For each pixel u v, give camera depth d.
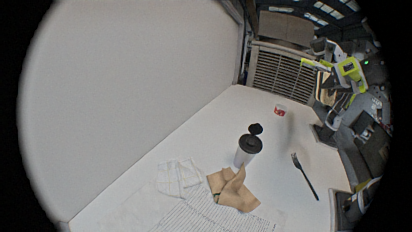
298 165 0.257
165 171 0.257
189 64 0.370
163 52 0.253
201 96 0.537
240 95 0.764
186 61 0.350
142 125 0.274
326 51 0.150
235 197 0.176
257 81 1.196
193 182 0.233
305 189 0.178
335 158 0.226
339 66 0.062
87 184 0.121
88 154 0.134
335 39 2.944
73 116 0.099
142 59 0.208
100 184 0.158
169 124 0.384
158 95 0.296
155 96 0.287
